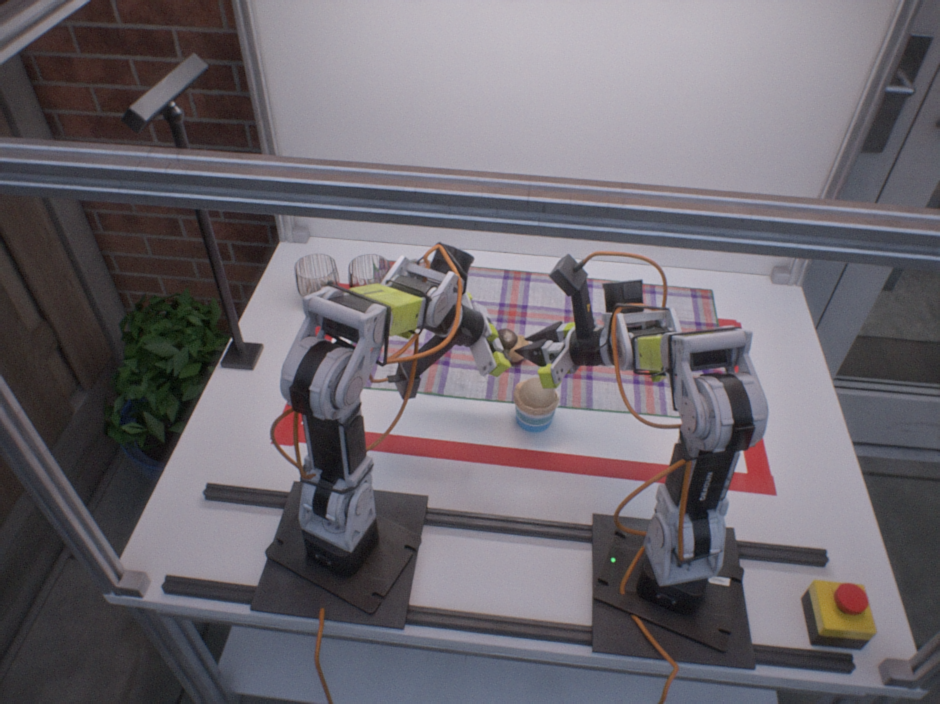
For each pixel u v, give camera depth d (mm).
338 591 948
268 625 1005
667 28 1176
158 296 1740
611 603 943
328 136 1388
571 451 1163
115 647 1638
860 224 447
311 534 943
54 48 1459
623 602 944
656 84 1244
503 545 1041
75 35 1435
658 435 1190
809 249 462
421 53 1253
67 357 1776
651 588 923
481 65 1256
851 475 1139
